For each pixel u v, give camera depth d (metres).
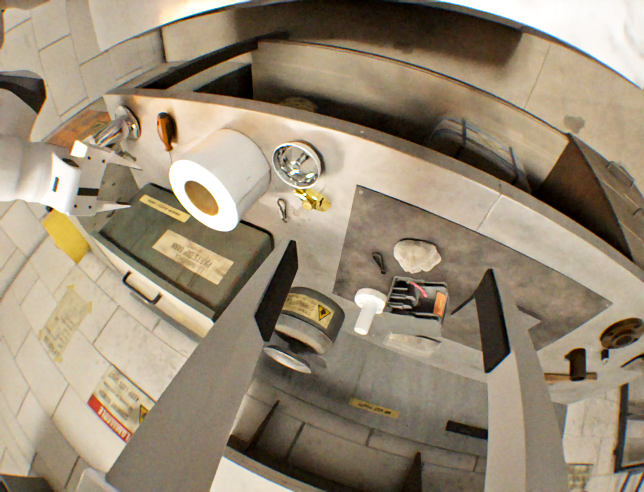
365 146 0.364
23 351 0.638
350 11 0.851
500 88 0.836
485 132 0.798
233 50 0.801
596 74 0.535
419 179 0.366
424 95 0.828
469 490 0.565
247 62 1.210
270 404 0.745
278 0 0.792
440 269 0.473
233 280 0.527
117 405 0.645
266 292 0.076
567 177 0.648
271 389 0.775
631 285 0.270
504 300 0.070
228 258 0.556
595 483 0.427
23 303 0.765
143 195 0.651
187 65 0.660
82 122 0.797
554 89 0.703
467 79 0.881
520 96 0.812
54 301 0.817
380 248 0.501
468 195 0.346
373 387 0.767
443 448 0.645
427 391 0.761
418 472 0.573
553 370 0.556
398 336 0.699
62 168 0.237
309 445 0.676
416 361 0.823
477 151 0.693
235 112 0.404
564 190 0.658
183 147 0.522
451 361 0.741
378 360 0.821
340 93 0.956
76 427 0.549
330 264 0.616
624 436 0.488
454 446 0.644
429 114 0.874
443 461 0.642
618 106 0.548
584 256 0.303
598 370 0.462
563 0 0.124
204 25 1.083
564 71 0.623
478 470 0.608
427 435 0.672
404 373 0.797
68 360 0.691
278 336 0.847
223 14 1.009
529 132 0.727
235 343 0.061
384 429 0.687
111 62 0.981
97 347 0.754
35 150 0.204
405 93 0.853
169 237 0.574
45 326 0.736
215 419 0.051
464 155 0.717
